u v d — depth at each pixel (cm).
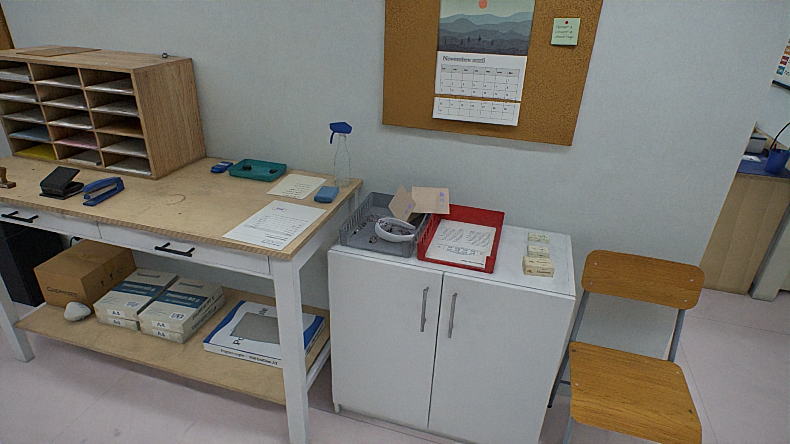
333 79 175.2
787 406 206.0
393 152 180.8
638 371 160.1
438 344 159.9
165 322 194.5
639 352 186.9
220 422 188.7
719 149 147.5
